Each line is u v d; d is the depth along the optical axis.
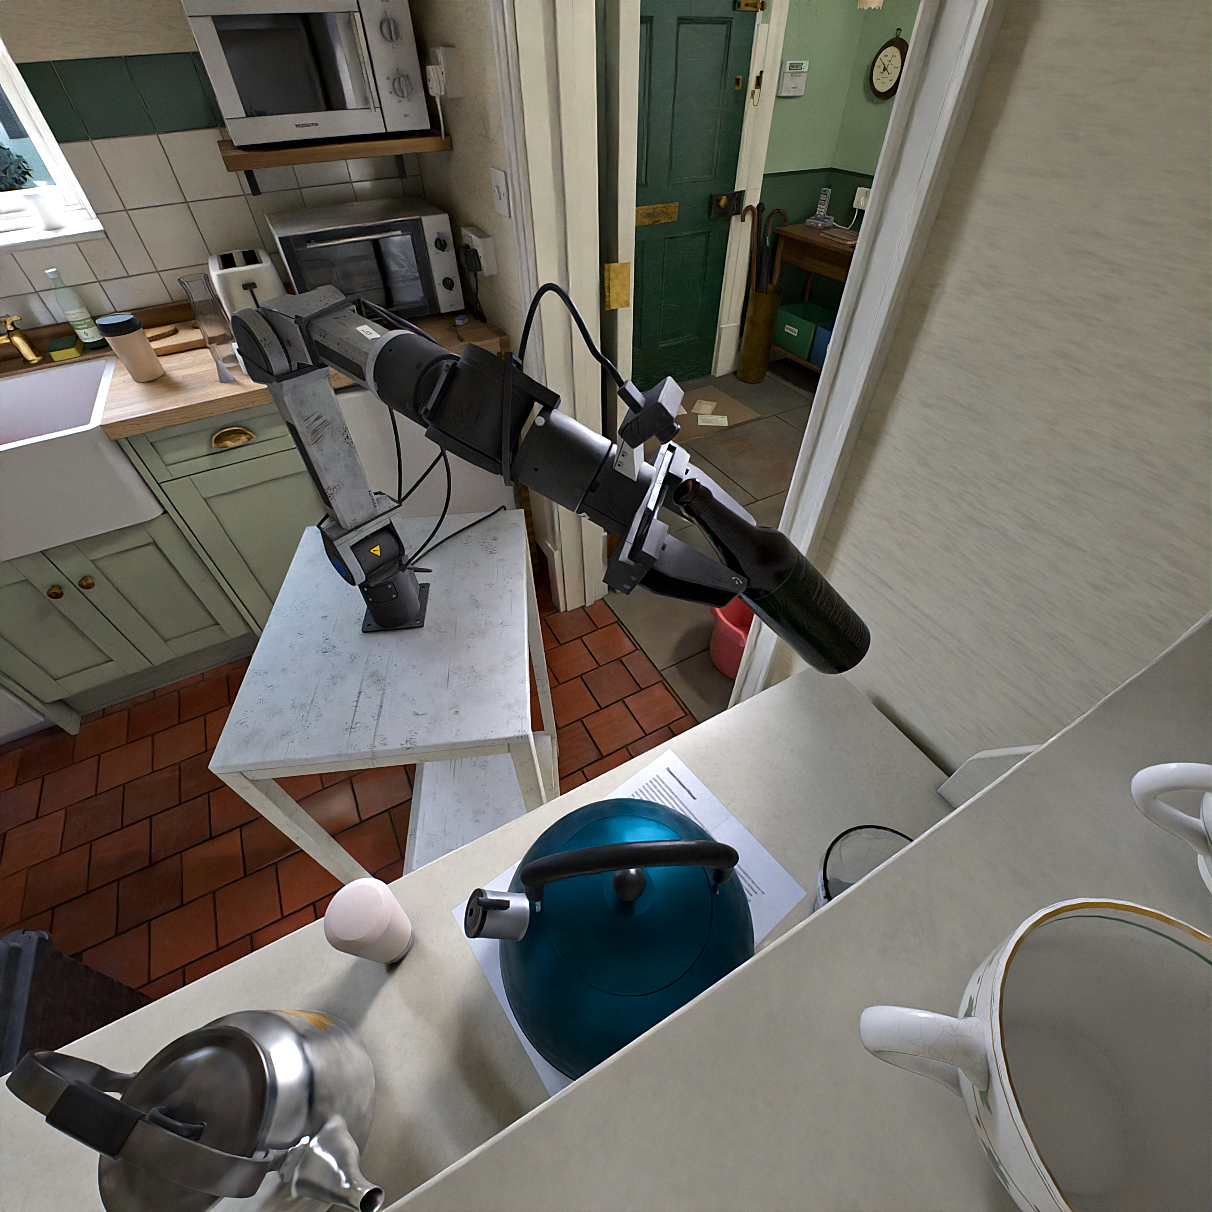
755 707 0.703
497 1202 0.150
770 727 0.683
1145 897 0.202
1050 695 0.527
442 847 1.197
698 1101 0.165
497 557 0.888
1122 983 0.160
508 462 0.367
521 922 0.440
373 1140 0.424
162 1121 0.301
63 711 1.650
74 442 1.202
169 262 1.533
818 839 0.587
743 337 3.205
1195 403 0.361
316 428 0.571
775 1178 0.152
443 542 0.915
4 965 0.849
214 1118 0.319
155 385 1.327
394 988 0.496
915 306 0.507
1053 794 0.231
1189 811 0.224
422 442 1.585
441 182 1.549
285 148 1.244
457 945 0.521
